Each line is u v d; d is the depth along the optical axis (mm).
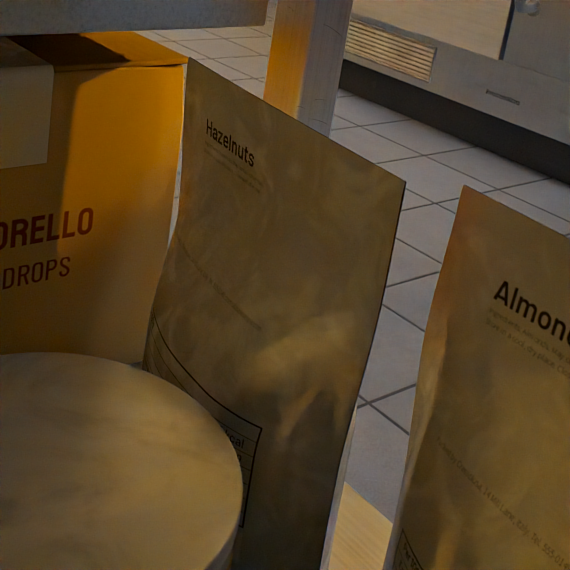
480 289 394
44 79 610
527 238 374
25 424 382
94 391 410
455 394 394
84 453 370
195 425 395
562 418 354
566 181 1967
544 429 358
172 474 364
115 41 701
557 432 353
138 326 731
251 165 503
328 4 647
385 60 2288
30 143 619
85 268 682
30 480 351
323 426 443
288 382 445
